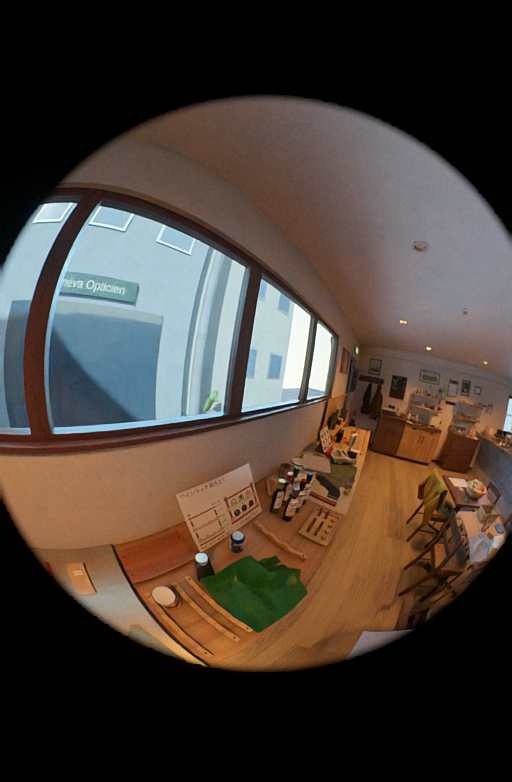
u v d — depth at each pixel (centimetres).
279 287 96.1
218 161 28.9
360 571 73.6
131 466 43.4
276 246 80.0
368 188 32.4
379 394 357.8
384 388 360.4
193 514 52.4
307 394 155.6
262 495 94.8
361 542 109.3
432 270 63.8
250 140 17.7
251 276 75.3
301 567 44.8
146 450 48.0
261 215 65.0
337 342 210.9
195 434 64.5
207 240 53.3
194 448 64.9
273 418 109.7
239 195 50.6
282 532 66.3
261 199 56.2
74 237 14.4
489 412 159.5
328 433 187.2
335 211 55.6
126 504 40.3
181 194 32.7
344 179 32.5
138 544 38.3
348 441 210.1
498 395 138.9
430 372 283.6
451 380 245.8
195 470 66.5
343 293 153.9
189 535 54.6
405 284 97.1
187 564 38.7
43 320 16.5
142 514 45.4
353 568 79.2
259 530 65.9
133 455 44.1
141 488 46.1
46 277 12.5
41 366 18.5
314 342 148.3
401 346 286.4
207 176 34.7
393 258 75.2
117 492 38.0
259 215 64.0
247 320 79.9
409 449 281.3
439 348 204.7
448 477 101.4
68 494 21.8
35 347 15.8
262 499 91.0
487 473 105.0
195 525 50.7
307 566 45.1
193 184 33.2
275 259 81.9
